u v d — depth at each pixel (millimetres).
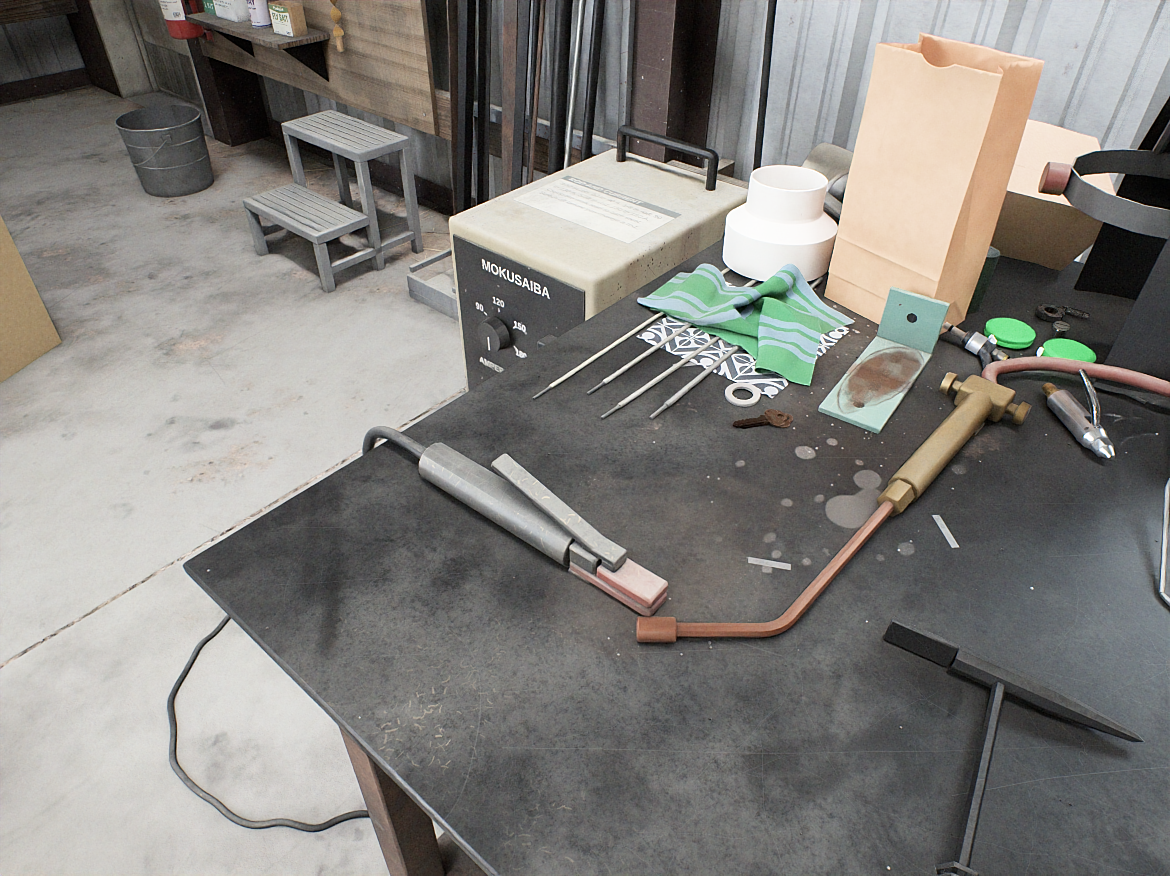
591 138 2042
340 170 2858
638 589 564
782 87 1969
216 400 2124
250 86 3527
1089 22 1510
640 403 773
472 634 562
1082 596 593
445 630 565
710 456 713
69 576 1653
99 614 1579
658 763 490
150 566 1676
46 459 1936
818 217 936
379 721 510
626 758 492
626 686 531
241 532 637
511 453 714
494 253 1501
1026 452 720
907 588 597
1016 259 1012
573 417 755
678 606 583
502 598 587
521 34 2068
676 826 460
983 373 779
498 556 619
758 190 924
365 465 700
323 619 572
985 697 527
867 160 816
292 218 2540
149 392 2149
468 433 735
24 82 4060
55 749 1359
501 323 1572
